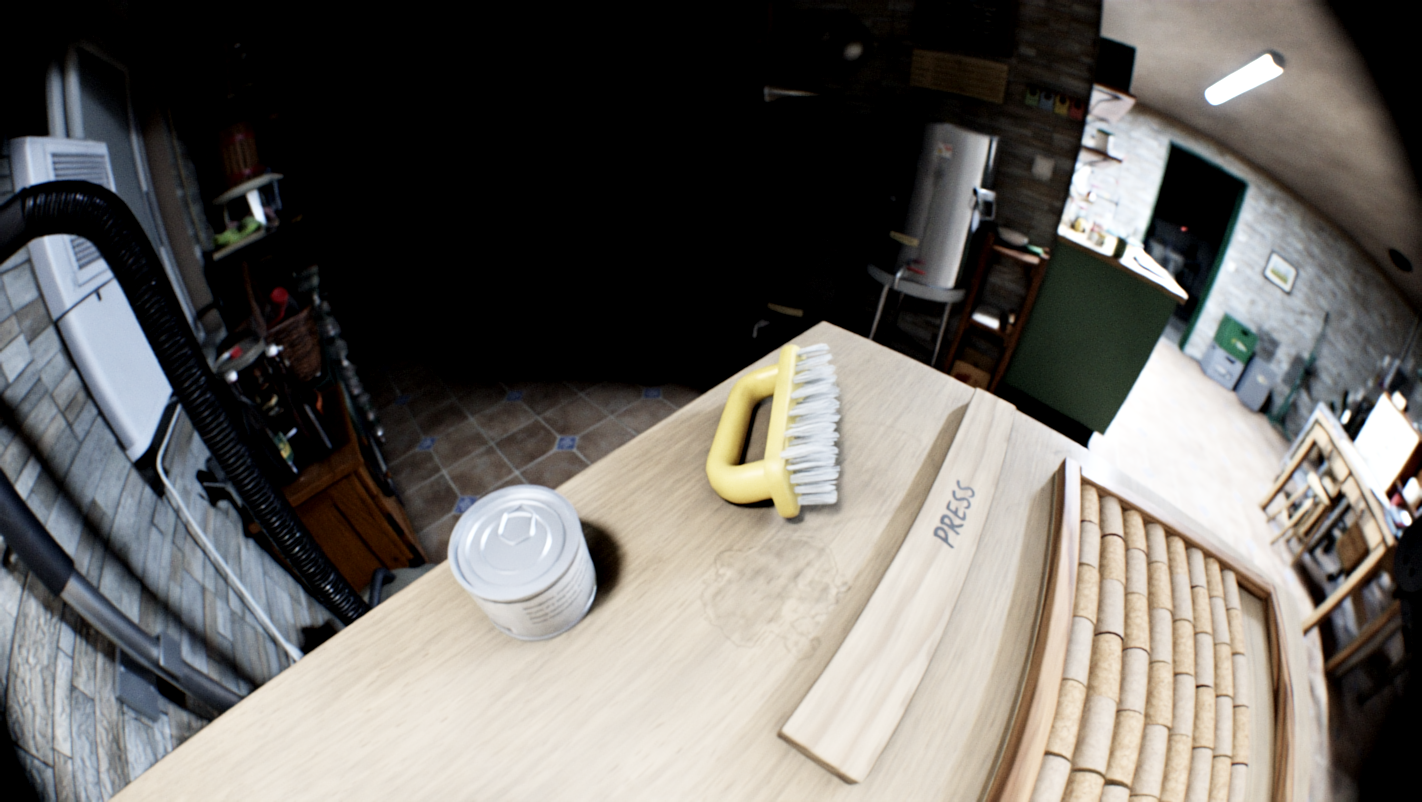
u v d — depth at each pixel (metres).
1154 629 0.167
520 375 1.954
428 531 1.248
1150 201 2.466
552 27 2.479
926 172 1.230
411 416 1.707
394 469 1.452
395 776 0.133
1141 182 2.446
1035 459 0.314
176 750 0.082
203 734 0.102
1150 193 2.425
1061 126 1.057
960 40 1.113
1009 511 0.272
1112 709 0.135
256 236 0.821
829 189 1.460
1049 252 1.362
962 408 0.367
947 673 0.187
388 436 1.597
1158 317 1.131
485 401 1.795
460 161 3.630
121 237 0.091
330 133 2.438
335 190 2.772
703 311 2.493
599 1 1.975
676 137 2.389
